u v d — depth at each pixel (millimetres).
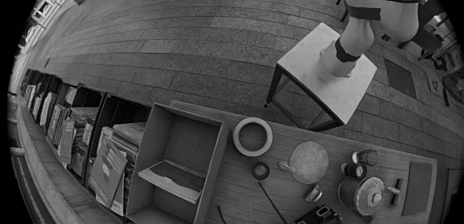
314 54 575
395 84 1117
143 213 289
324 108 545
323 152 353
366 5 240
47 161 742
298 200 331
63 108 623
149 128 308
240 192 351
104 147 470
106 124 616
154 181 269
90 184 466
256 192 348
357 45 361
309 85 541
